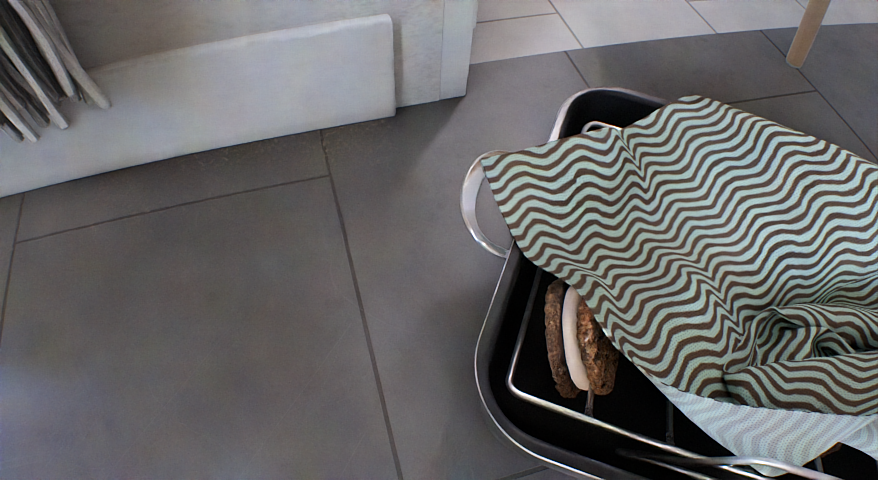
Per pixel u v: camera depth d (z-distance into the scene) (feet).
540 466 1.159
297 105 1.573
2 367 1.218
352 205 1.528
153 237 1.444
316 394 1.228
